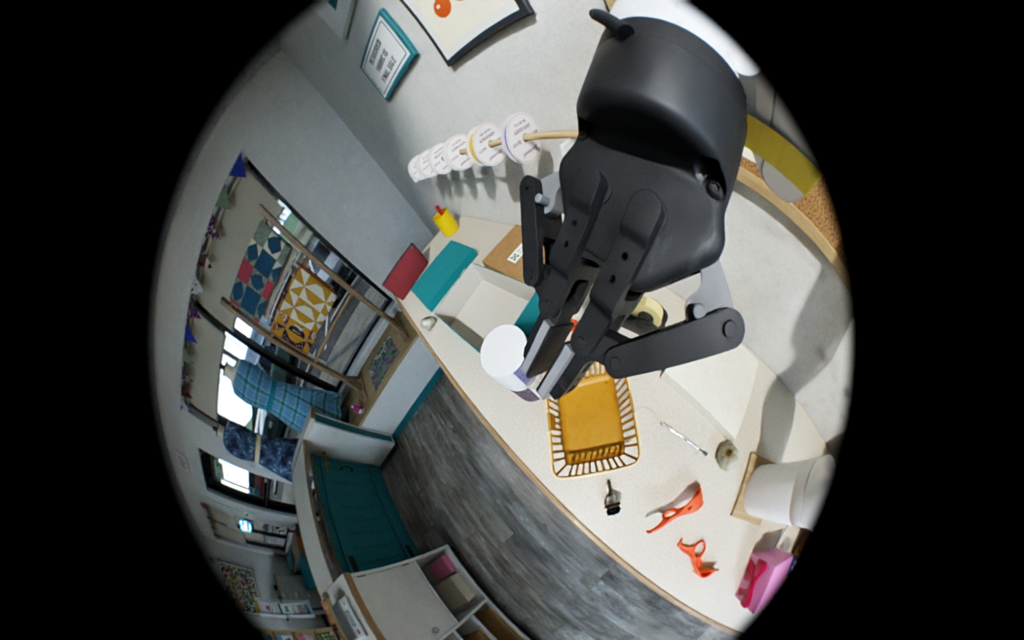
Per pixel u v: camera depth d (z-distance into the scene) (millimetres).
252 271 532
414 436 1633
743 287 176
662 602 364
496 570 916
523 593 776
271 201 586
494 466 1256
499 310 541
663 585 134
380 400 1422
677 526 184
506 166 449
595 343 82
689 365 265
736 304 208
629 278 61
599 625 463
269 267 621
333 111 549
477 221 801
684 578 117
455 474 1340
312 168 688
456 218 907
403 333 1459
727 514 129
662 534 192
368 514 1014
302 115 400
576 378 101
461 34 128
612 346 80
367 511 1029
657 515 214
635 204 51
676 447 248
